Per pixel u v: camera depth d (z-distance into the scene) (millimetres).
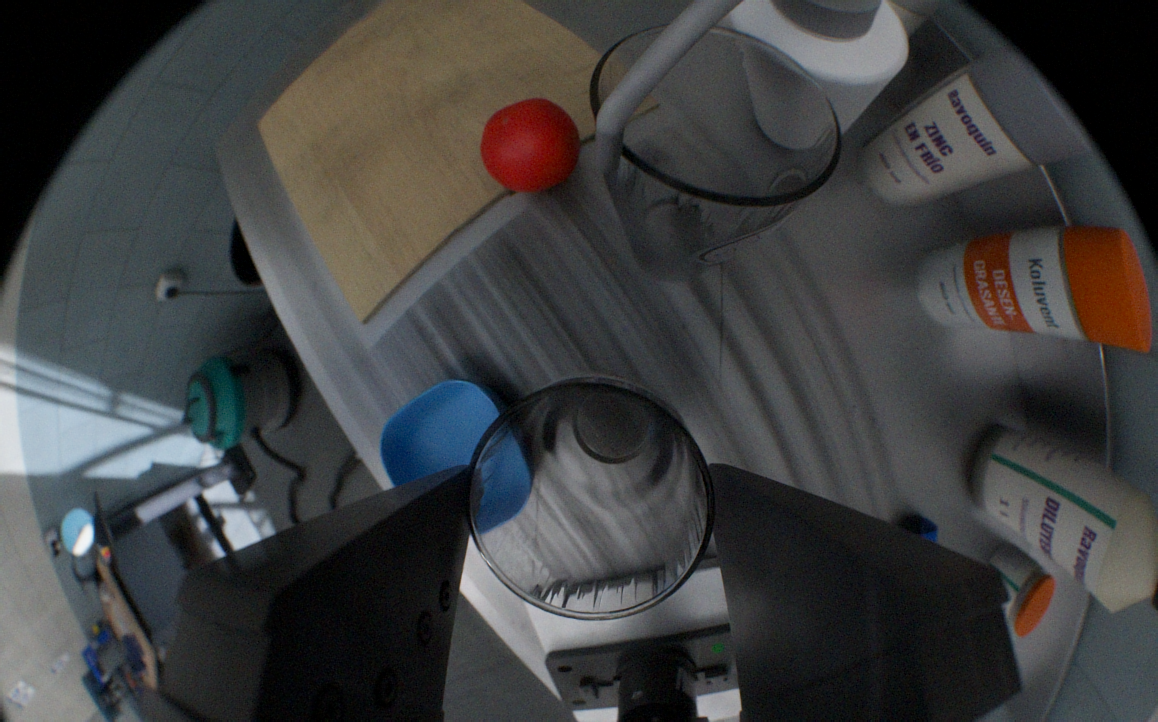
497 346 252
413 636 74
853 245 189
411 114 179
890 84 102
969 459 224
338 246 226
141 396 727
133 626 810
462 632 1550
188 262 551
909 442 232
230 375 866
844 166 164
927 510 248
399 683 65
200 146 269
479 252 229
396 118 180
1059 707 159
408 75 161
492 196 207
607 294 231
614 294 231
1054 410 146
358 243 225
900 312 199
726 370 239
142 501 1110
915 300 192
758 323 224
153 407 835
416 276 238
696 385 246
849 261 195
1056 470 123
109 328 393
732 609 97
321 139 185
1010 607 202
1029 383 170
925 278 173
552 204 211
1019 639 270
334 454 1325
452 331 251
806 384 233
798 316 217
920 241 172
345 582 51
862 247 188
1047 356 132
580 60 155
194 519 1401
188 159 269
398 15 121
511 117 135
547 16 136
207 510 1606
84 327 282
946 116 57
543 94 171
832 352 222
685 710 246
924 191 126
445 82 166
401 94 170
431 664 82
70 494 496
